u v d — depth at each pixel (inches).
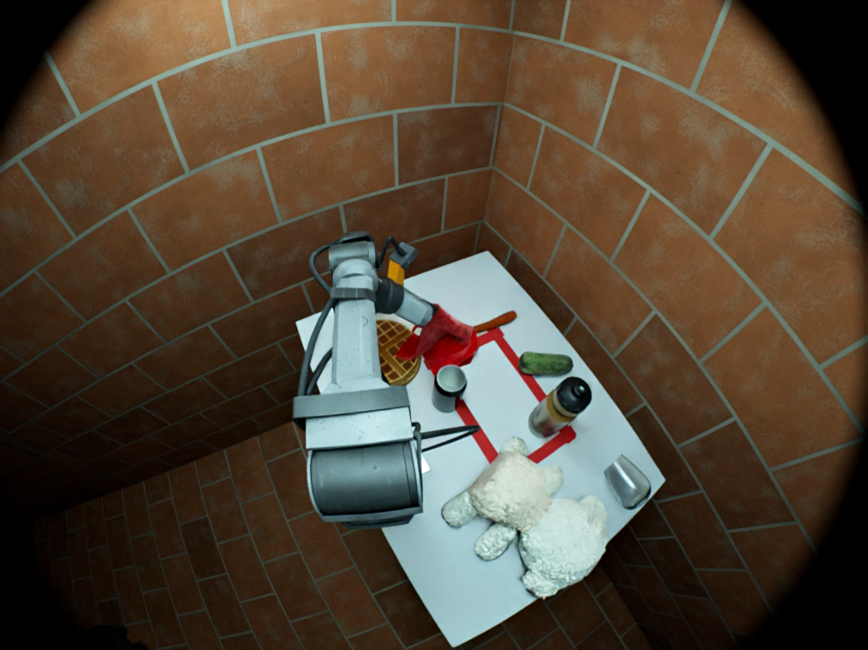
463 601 17.49
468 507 19.32
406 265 19.27
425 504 22.16
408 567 19.19
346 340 11.17
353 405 9.11
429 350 30.00
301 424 9.03
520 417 26.33
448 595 17.82
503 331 31.53
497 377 28.59
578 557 14.98
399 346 28.67
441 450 24.73
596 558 15.04
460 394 23.40
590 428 25.47
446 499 22.39
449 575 18.80
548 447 24.65
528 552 16.64
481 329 30.83
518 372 28.87
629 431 25.02
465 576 18.72
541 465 23.78
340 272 14.01
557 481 20.66
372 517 8.33
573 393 19.39
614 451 24.02
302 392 9.33
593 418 26.01
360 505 7.92
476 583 18.34
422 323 20.12
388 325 29.95
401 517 10.06
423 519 21.46
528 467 18.76
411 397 27.41
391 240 17.99
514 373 28.82
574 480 22.82
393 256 19.61
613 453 23.92
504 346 30.50
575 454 24.16
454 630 16.03
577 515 16.83
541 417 22.62
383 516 8.38
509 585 18.07
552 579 15.21
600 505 18.95
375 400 9.27
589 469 23.27
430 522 21.32
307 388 9.78
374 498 7.89
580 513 17.01
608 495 21.73
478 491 18.32
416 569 19.10
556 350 30.28
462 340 28.98
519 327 31.84
